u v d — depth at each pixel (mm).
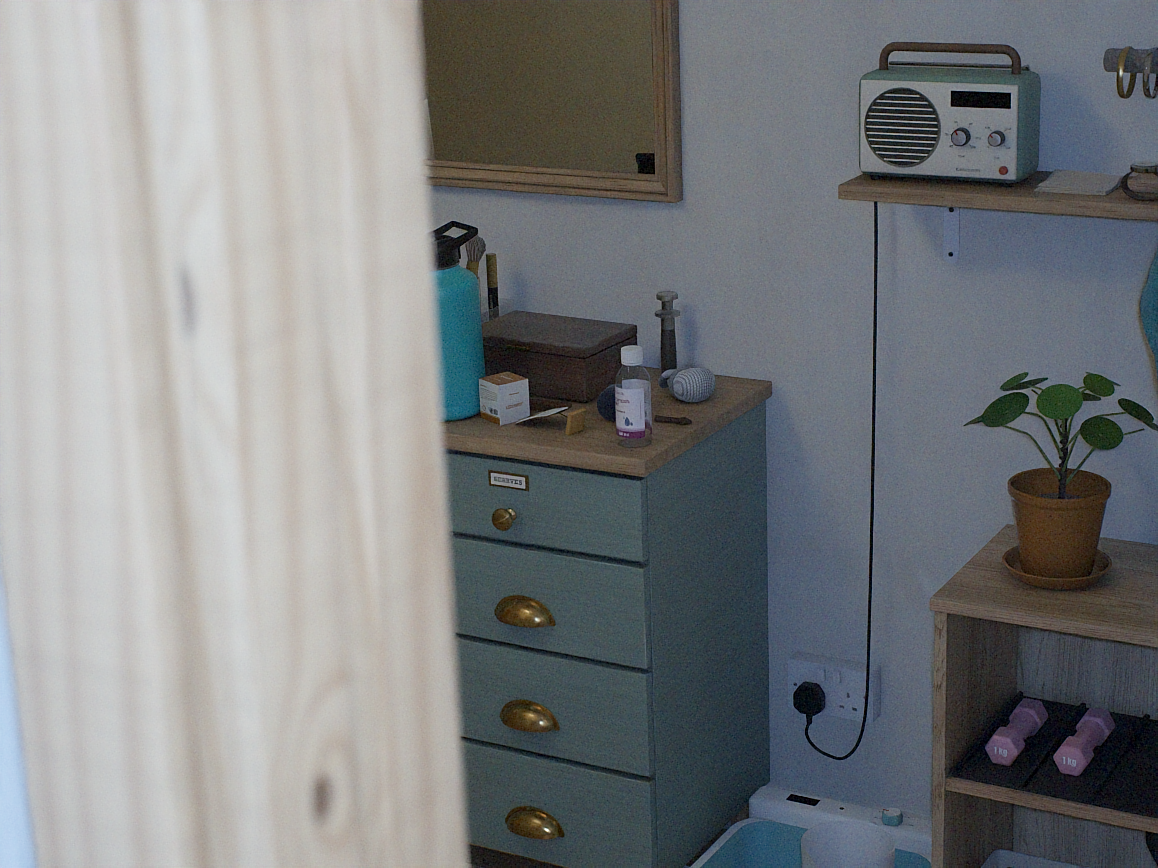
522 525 3116
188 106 556
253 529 592
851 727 3449
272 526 599
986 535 3238
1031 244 3076
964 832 3108
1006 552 3014
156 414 586
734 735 3379
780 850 3342
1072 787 2954
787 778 3537
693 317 3384
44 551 607
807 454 3351
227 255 568
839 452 3322
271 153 580
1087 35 2953
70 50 551
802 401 3329
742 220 3294
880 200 2967
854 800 3484
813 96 3179
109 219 562
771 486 3399
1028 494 2990
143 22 556
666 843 3203
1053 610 2865
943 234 3134
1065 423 2929
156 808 614
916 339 3206
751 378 3363
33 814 641
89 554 598
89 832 631
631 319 3441
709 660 3263
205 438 585
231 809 620
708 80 3257
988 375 3164
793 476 3374
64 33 550
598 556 3089
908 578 3323
